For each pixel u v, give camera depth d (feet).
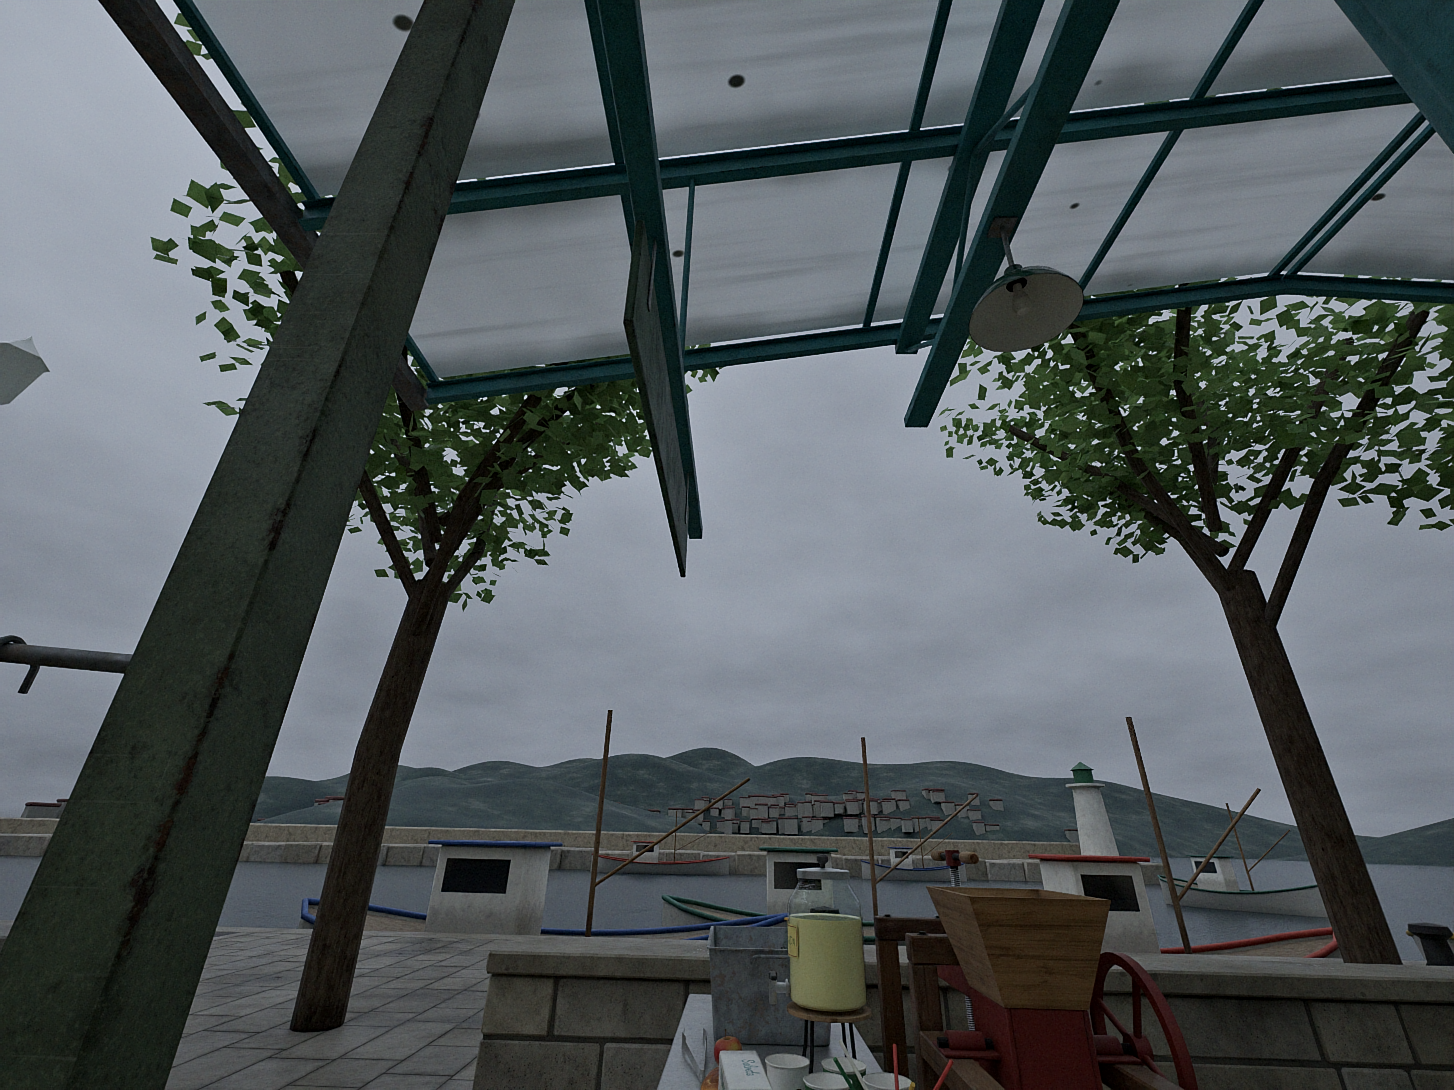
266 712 0.837
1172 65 8.175
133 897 0.665
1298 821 17.062
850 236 9.829
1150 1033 7.091
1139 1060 4.244
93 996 0.627
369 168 1.199
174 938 0.703
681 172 8.173
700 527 8.874
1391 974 7.347
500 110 7.501
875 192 9.203
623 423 21.491
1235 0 7.587
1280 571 18.974
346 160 7.753
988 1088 3.754
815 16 7.104
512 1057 7.130
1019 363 22.936
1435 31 2.385
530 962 7.426
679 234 9.357
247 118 17.200
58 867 0.679
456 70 1.366
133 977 0.656
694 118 7.904
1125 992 7.184
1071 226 10.278
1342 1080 6.890
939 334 8.904
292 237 8.019
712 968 5.213
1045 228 10.238
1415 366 16.691
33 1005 0.625
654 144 4.080
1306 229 11.085
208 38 6.392
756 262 10.013
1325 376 21.152
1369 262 11.589
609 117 7.634
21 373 16.498
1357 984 7.152
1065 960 4.260
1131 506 26.553
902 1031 6.038
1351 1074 6.883
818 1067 4.555
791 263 10.129
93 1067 0.616
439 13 1.444
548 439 20.642
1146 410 20.564
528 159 8.061
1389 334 20.036
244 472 0.899
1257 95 8.543
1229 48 7.964
